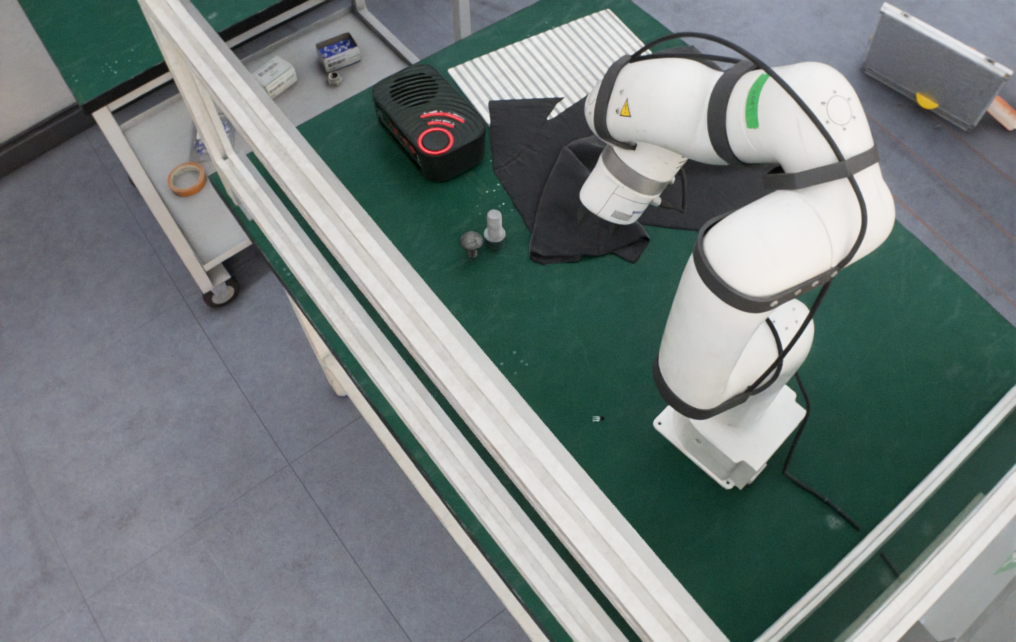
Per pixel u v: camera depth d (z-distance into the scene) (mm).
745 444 924
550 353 1066
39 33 1392
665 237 1152
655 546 944
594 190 851
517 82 1297
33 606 1668
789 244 570
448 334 622
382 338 968
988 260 2082
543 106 1268
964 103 2177
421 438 901
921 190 2196
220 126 1053
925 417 1016
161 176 1984
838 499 966
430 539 1749
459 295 1109
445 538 1750
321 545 1742
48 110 2231
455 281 1120
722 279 582
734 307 588
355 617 1668
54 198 2211
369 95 1290
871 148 580
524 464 573
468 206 1181
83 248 2125
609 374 1051
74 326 2008
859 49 2469
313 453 1844
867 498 966
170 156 2015
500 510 861
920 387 1036
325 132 1253
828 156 574
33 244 2135
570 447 1005
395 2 2573
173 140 2041
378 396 1039
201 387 1924
